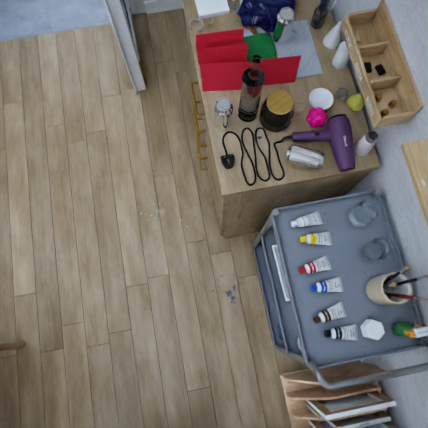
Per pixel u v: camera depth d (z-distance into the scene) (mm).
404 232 1308
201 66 1314
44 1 2565
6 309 2054
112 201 2210
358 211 1311
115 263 2118
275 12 1447
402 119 1141
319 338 1262
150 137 2314
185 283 2089
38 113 2356
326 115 1337
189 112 2357
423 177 907
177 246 2142
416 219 1223
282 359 1988
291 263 1325
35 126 2333
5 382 1961
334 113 1396
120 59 2454
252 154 1355
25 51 2470
